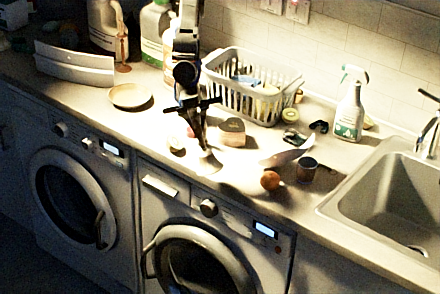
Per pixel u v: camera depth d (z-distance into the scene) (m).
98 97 2.331
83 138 2.349
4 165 2.811
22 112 2.483
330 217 1.905
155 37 2.418
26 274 2.889
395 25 2.098
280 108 2.231
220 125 2.136
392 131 2.258
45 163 2.510
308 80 2.404
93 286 2.855
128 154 2.247
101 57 2.318
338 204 1.964
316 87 2.398
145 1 2.487
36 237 2.966
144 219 2.379
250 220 2.027
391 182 2.229
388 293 1.839
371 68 2.225
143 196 2.313
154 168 2.187
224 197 2.050
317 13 2.246
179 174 2.127
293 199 1.963
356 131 2.164
